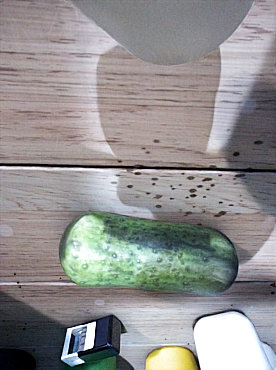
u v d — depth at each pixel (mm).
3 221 198
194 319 290
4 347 313
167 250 166
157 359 314
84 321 284
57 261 226
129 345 322
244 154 172
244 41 134
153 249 165
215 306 276
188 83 145
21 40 130
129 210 196
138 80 143
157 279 164
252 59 139
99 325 270
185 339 316
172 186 185
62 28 128
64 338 304
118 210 195
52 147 164
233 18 66
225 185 186
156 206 193
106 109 152
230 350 237
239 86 147
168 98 149
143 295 259
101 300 262
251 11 126
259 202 196
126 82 143
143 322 289
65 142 162
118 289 252
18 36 129
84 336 273
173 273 165
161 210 197
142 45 67
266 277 251
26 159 168
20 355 312
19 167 172
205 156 172
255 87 147
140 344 323
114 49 134
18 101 147
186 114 155
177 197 190
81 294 255
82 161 171
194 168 182
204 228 189
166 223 186
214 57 138
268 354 311
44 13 124
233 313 268
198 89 147
